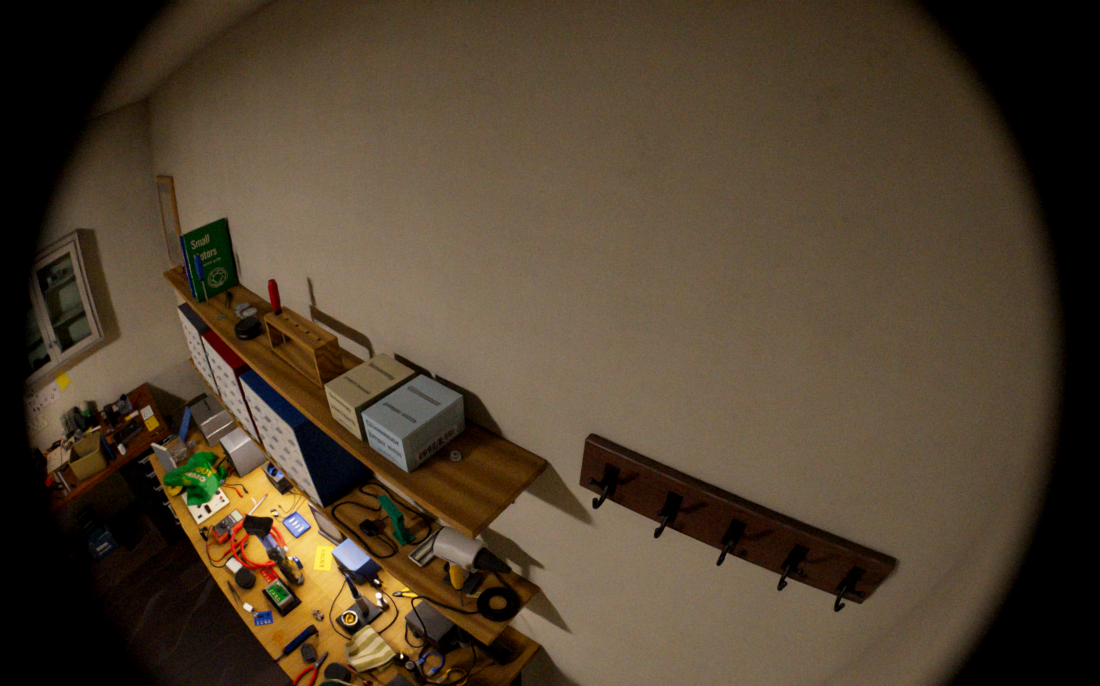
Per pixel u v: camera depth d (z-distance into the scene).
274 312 0.962
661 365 0.581
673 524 0.657
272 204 0.987
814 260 0.417
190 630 1.622
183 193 1.482
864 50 0.286
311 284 1.010
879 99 0.302
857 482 0.478
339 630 1.143
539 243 0.605
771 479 0.552
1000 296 0.294
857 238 0.380
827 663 0.616
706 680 0.837
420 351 0.857
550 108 0.508
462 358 0.794
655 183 0.483
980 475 0.362
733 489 0.594
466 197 0.639
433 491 0.710
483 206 0.629
